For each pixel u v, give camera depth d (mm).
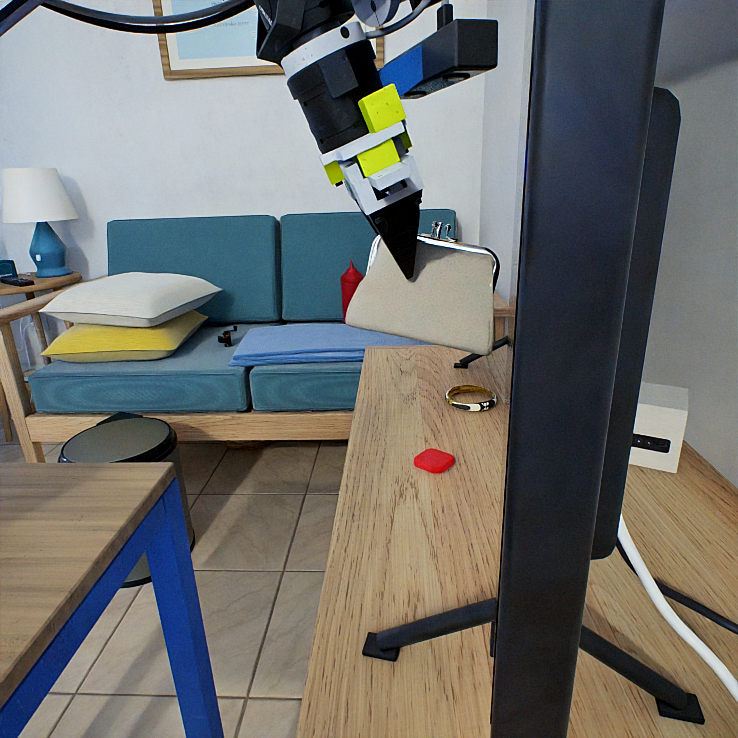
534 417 156
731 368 501
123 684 1006
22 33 1870
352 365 1475
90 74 1904
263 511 1522
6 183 1813
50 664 333
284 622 1135
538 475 162
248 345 1577
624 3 117
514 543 172
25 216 1820
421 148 1931
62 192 1902
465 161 1939
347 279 1761
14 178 1803
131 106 1934
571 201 134
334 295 1882
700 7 542
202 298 1694
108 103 1934
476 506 473
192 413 1517
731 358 500
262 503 1560
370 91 337
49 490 473
